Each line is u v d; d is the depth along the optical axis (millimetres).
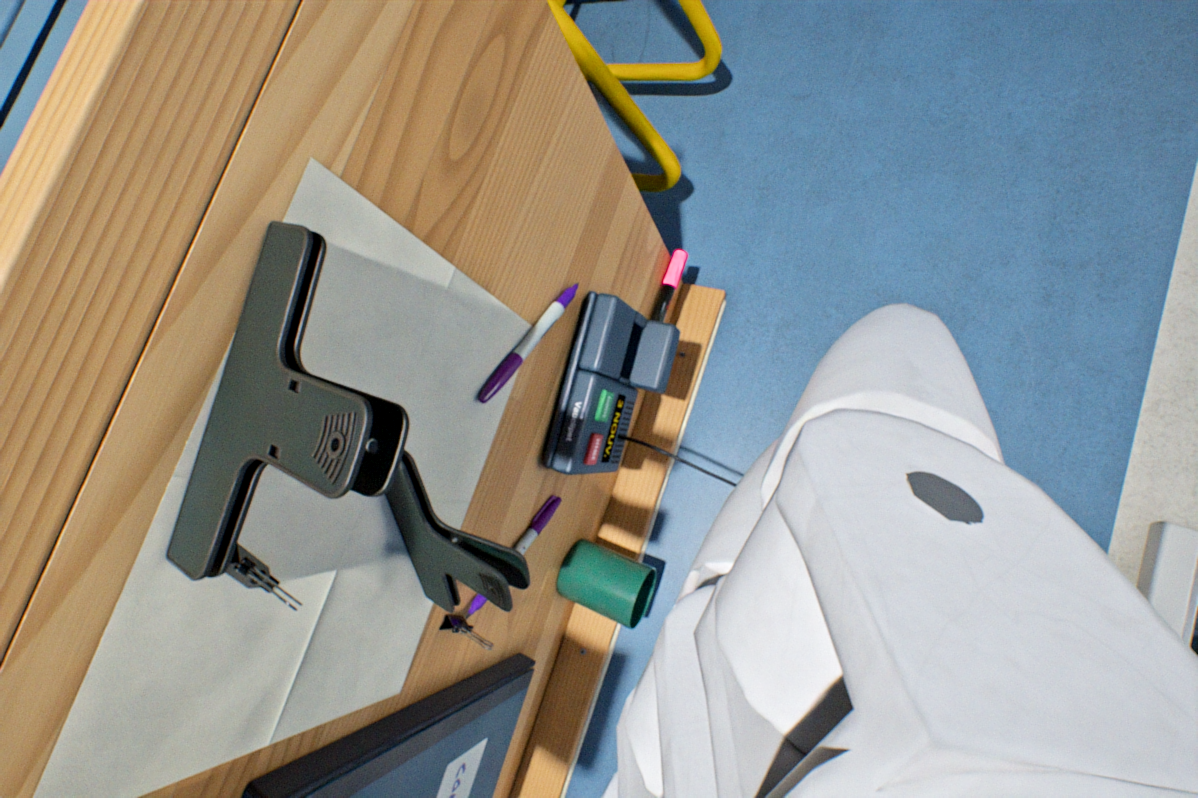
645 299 613
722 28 808
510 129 337
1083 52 615
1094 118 595
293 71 215
